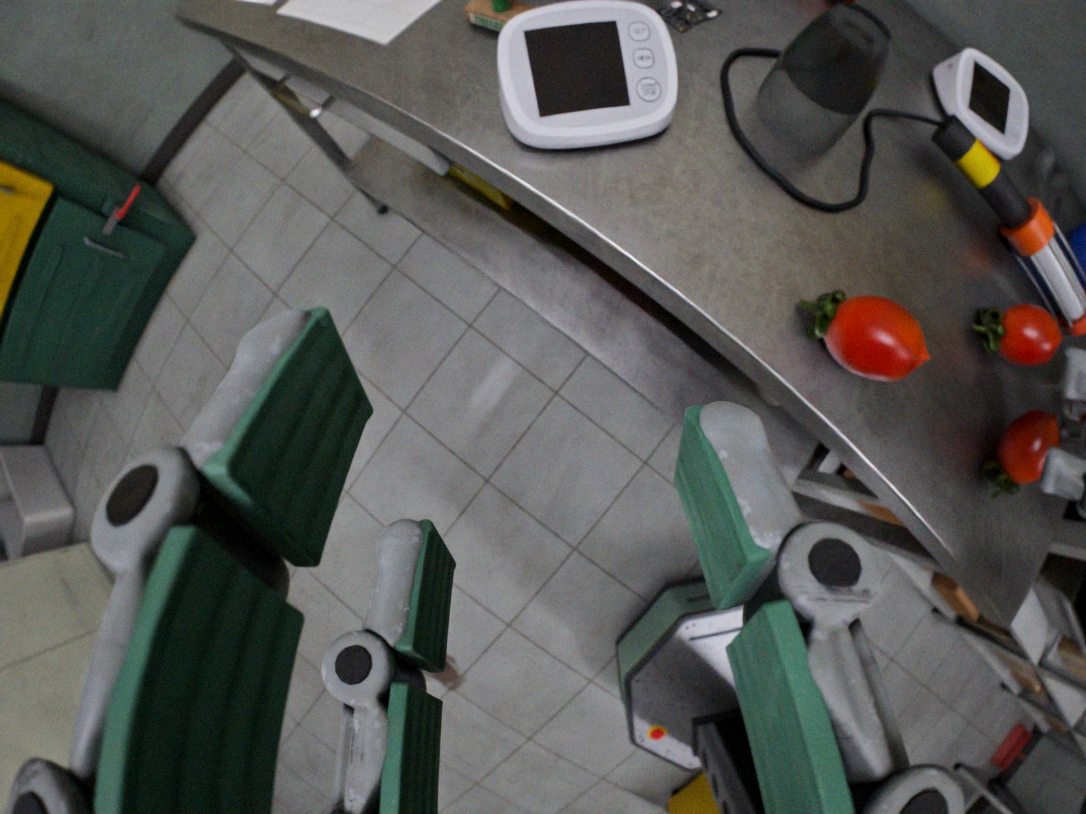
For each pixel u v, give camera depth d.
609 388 1.143
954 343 0.278
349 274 1.169
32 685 0.487
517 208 0.919
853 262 0.282
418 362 1.156
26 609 0.657
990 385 0.276
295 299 1.171
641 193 0.287
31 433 1.098
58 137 0.601
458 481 1.145
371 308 1.164
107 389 1.132
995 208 0.258
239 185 1.192
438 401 1.152
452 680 1.129
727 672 0.857
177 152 1.210
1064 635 0.570
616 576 1.129
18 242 0.493
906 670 1.091
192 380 1.174
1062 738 0.780
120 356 1.130
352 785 0.051
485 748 1.120
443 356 1.155
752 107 0.287
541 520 1.137
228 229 1.187
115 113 0.812
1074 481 0.110
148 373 1.181
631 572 1.128
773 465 0.062
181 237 1.123
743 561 0.053
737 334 0.283
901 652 1.095
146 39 0.703
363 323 1.163
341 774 0.055
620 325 0.906
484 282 1.159
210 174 1.198
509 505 1.140
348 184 1.179
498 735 1.120
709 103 0.288
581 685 1.121
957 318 0.279
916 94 0.285
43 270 0.626
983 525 0.272
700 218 0.285
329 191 1.180
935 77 0.275
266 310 1.173
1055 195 0.265
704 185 0.286
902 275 0.281
